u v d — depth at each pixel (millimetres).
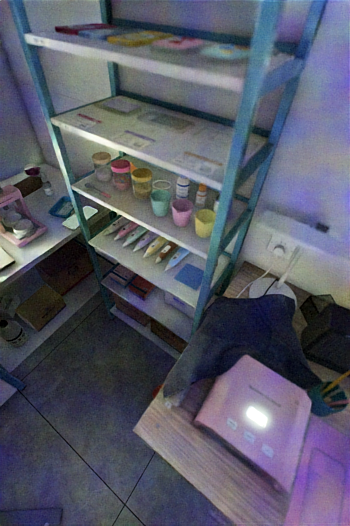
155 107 786
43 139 1326
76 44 496
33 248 995
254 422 550
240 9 544
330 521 512
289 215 776
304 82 557
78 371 1393
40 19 866
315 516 517
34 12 862
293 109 600
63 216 1103
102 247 1043
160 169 951
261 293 875
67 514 1017
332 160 618
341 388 604
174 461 571
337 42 490
